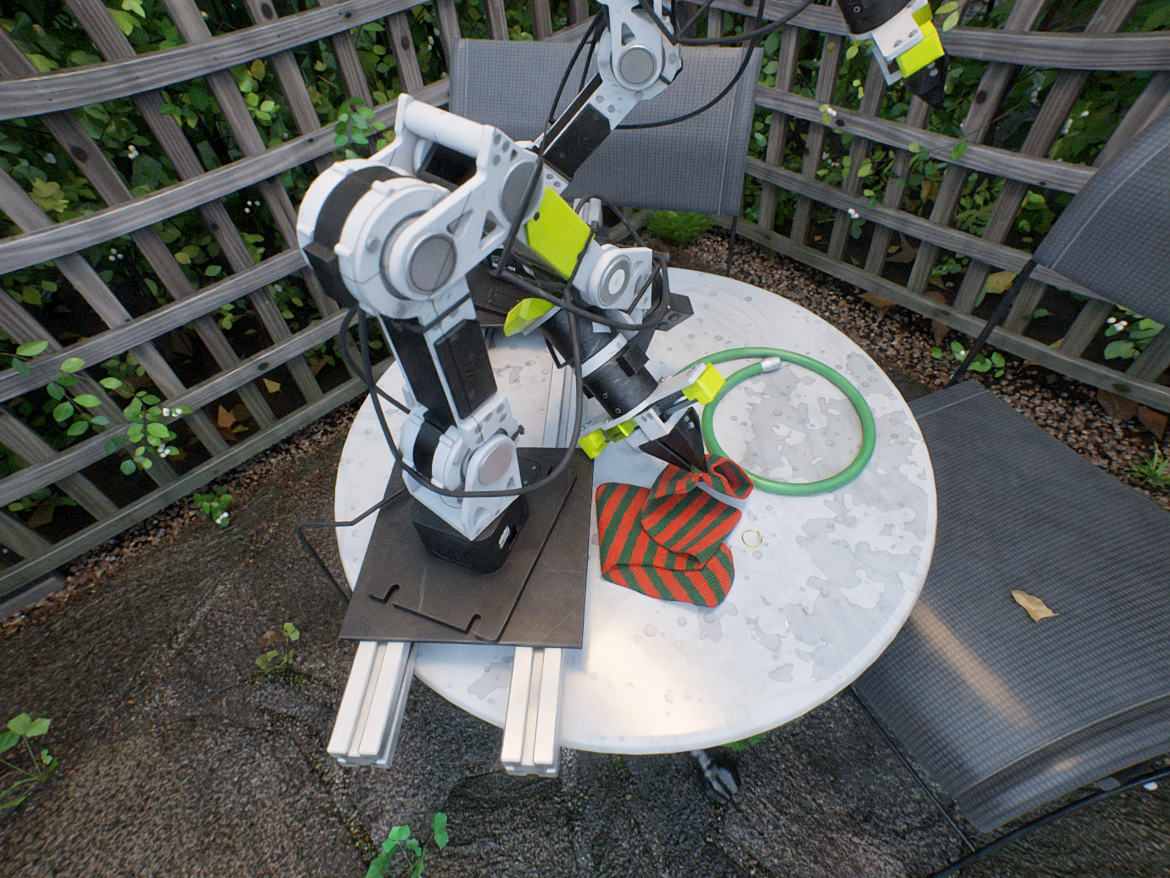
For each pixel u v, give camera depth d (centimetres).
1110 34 128.3
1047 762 76.2
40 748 134.2
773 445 74.4
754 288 92.2
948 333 187.8
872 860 111.8
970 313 172.8
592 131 71.8
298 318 211.9
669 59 65.9
